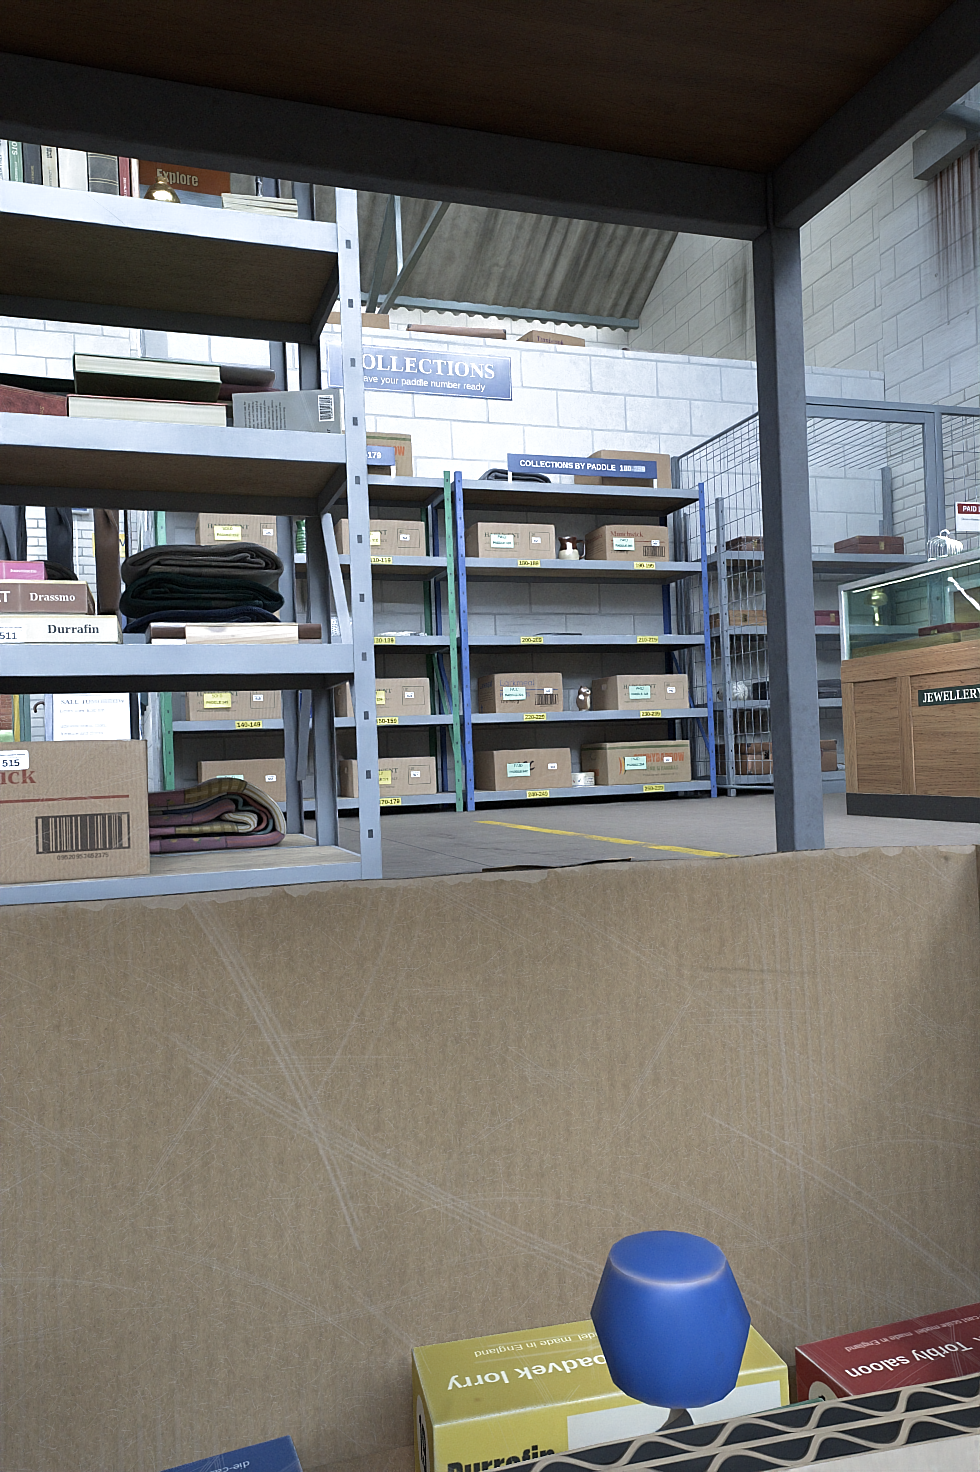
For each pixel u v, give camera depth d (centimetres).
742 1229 50.0
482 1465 37.3
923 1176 52.5
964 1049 53.3
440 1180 46.4
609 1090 48.5
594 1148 48.3
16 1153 42.0
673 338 1001.3
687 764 625.2
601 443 664.8
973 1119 53.4
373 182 69.4
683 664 672.2
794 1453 7.9
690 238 967.8
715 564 677.1
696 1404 19.6
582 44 63.2
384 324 657.1
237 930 44.5
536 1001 47.7
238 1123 44.2
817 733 77.5
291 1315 44.6
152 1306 43.2
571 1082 47.9
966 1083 53.3
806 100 69.6
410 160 69.6
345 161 68.2
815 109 70.6
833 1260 51.2
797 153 74.8
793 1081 50.8
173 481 206.6
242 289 206.9
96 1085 42.8
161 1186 43.4
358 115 68.6
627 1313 19.9
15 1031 42.1
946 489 680.6
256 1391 44.2
